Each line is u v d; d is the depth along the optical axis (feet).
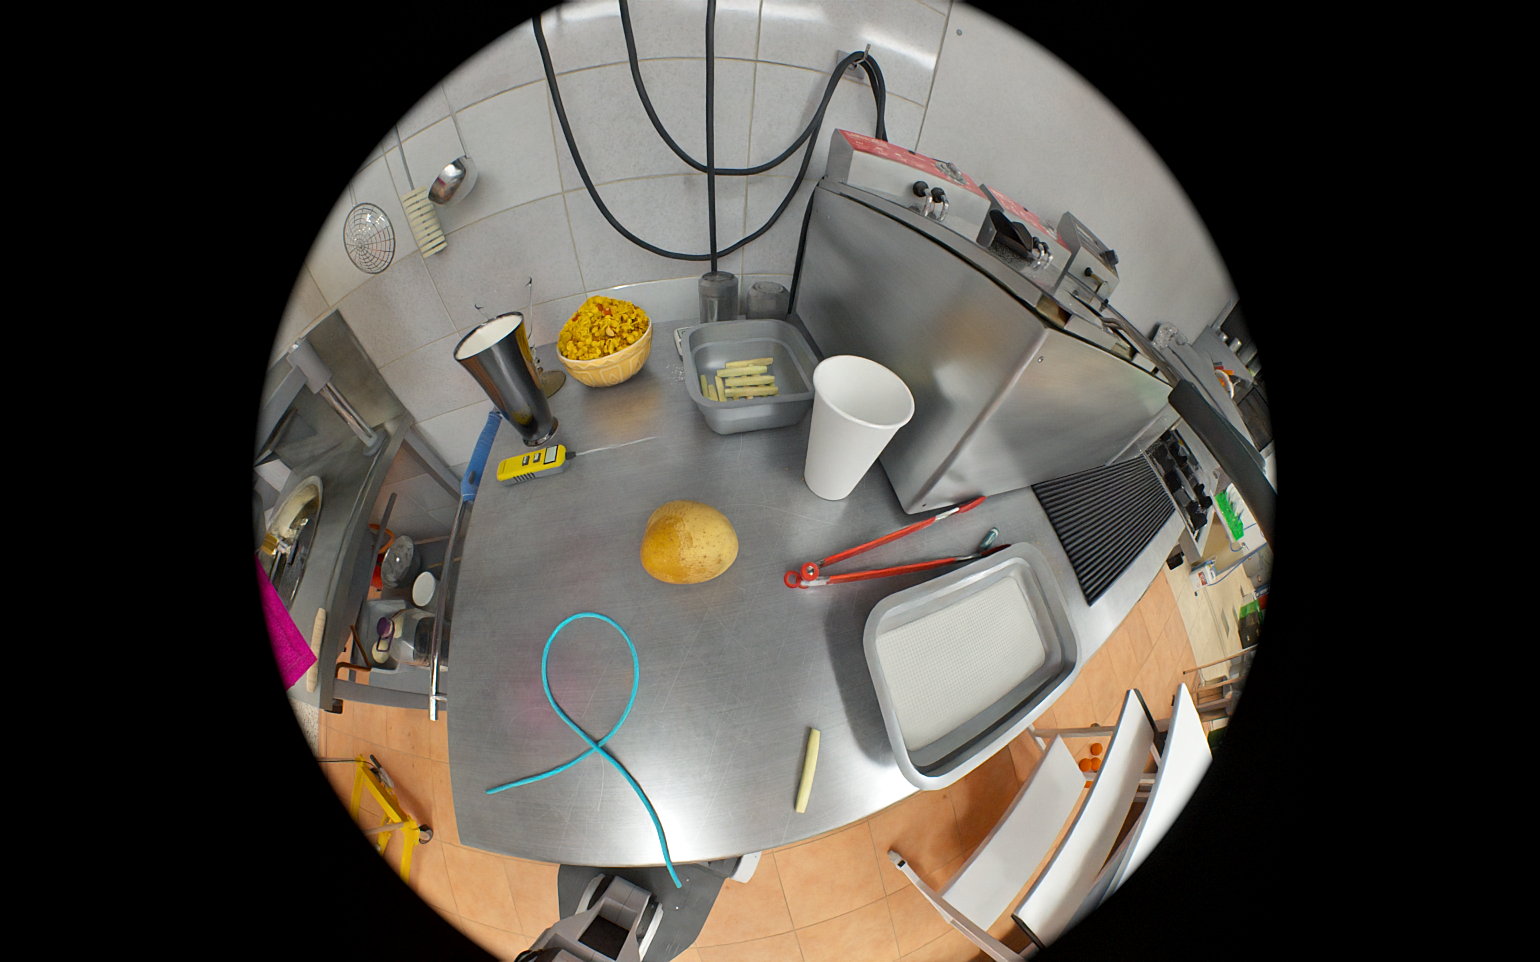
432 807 1.537
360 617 1.200
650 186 1.102
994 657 0.807
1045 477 1.162
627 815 0.533
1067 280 0.845
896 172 0.899
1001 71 0.529
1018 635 0.847
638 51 0.516
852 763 0.657
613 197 1.090
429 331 1.180
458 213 0.785
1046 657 0.797
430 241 0.746
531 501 0.970
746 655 0.799
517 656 0.700
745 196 1.265
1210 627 3.338
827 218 1.112
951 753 0.612
